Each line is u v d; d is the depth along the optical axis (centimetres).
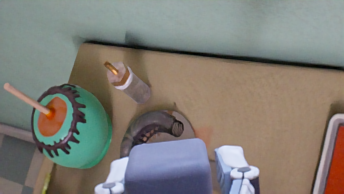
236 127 59.8
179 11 59.0
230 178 22.7
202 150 15.1
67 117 59.9
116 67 62.1
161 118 63.7
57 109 60.8
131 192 13.9
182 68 66.1
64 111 60.3
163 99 65.2
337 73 57.9
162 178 13.9
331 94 57.1
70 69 91.9
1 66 106.2
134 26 66.4
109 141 65.2
